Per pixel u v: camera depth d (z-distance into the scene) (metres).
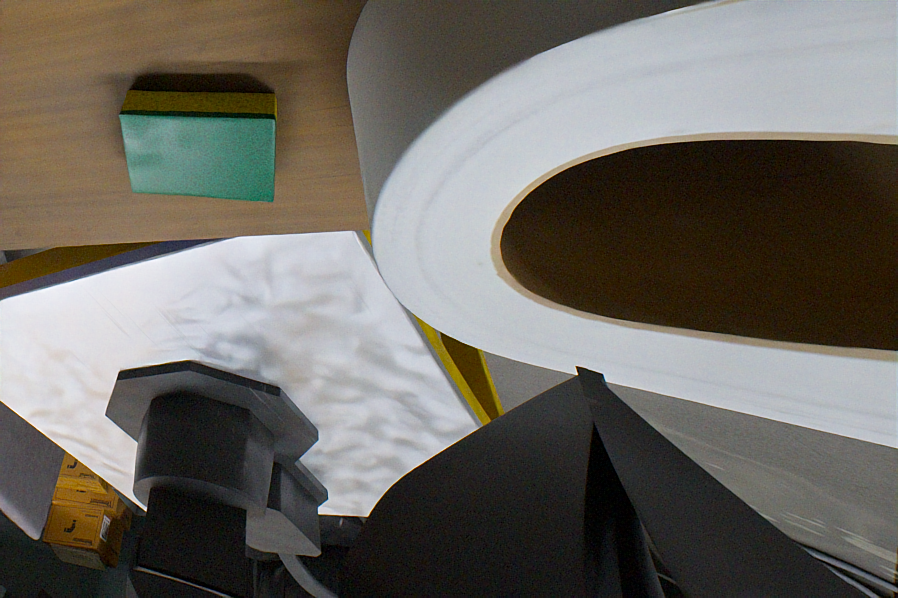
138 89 0.306
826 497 1.696
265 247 0.401
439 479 0.092
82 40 0.295
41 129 0.340
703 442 1.705
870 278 0.179
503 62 0.148
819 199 0.188
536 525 0.086
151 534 0.482
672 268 0.195
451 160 0.164
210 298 0.451
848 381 0.181
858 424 0.189
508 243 0.204
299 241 0.389
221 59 0.283
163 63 0.292
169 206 0.356
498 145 0.157
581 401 0.109
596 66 0.139
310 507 0.600
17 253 1.941
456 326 0.207
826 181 0.188
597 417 0.105
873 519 1.694
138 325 0.498
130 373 0.546
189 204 0.351
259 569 1.783
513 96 0.148
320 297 0.420
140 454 0.526
